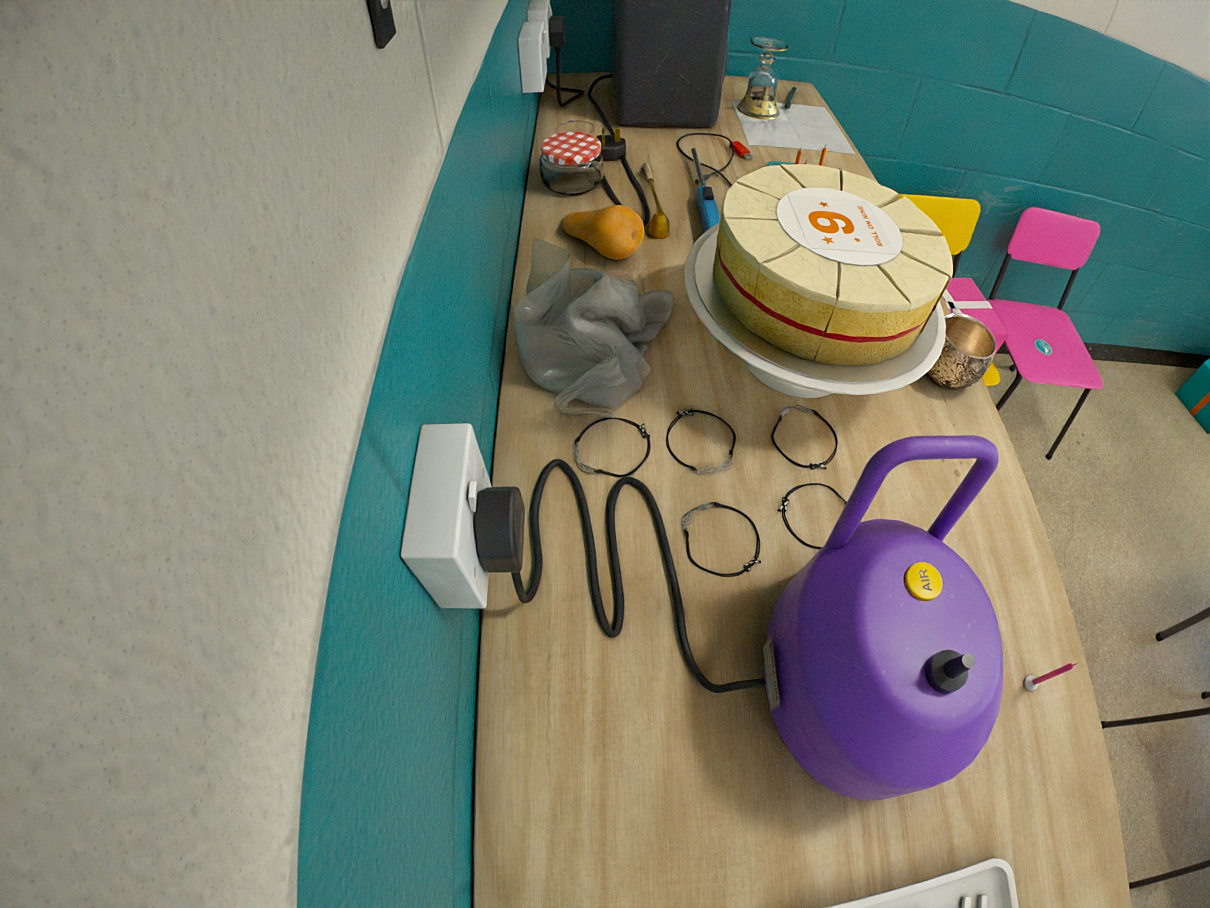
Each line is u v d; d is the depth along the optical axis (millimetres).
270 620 168
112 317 101
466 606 365
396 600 291
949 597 341
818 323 470
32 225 75
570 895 368
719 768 422
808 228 491
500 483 556
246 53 137
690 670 464
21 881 57
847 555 378
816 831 393
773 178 539
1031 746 417
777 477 563
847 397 618
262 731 154
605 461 570
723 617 489
